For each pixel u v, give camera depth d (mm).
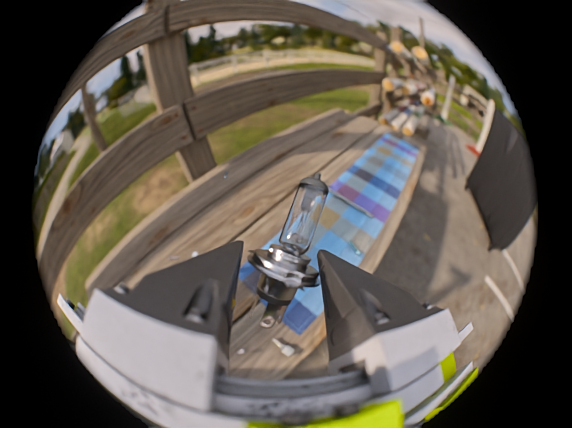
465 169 1570
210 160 601
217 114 489
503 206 605
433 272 840
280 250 88
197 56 21348
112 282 299
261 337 257
